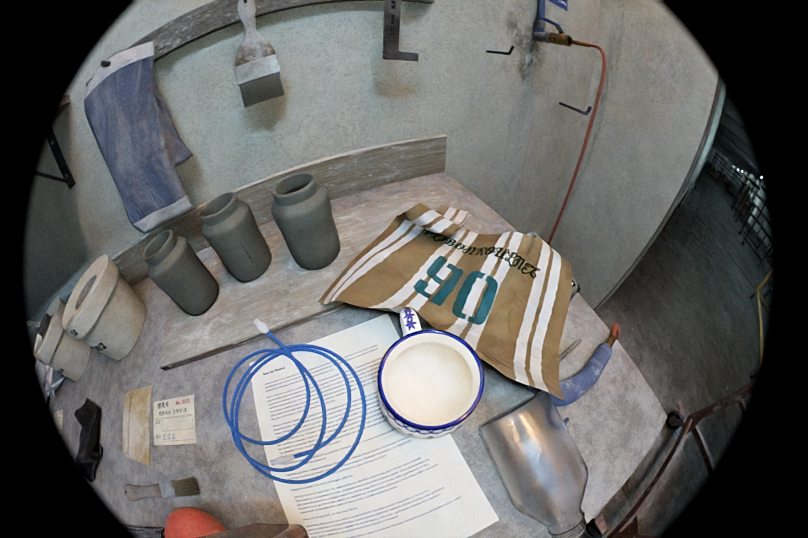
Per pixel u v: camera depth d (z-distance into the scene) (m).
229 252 0.297
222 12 0.167
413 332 0.211
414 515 0.161
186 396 0.234
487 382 0.257
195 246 0.432
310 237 0.312
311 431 0.225
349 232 0.424
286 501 0.165
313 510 0.161
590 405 0.213
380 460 0.205
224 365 0.274
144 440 0.168
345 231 0.426
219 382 0.257
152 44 0.128
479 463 0.195
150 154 0.231
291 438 0.217
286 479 0.182
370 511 0.165
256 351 0.285
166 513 0.102
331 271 0.364
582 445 0.183
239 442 0.202
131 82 0.138
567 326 0.293
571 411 0.215
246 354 0.288
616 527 0.280
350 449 0.210
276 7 0.206
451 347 0.212
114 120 0.151
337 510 0.164
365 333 0.310
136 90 0.154
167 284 0.241
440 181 0.562
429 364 0.265
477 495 0.170
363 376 0.271
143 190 0.258
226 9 0.167
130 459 0.136
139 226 0.283
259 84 0.287
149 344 0.284
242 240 0.301
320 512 0.161
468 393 0.228
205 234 0.271
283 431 0.222
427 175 0.585
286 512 0.155
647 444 0.149
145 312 0.327
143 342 0.285
